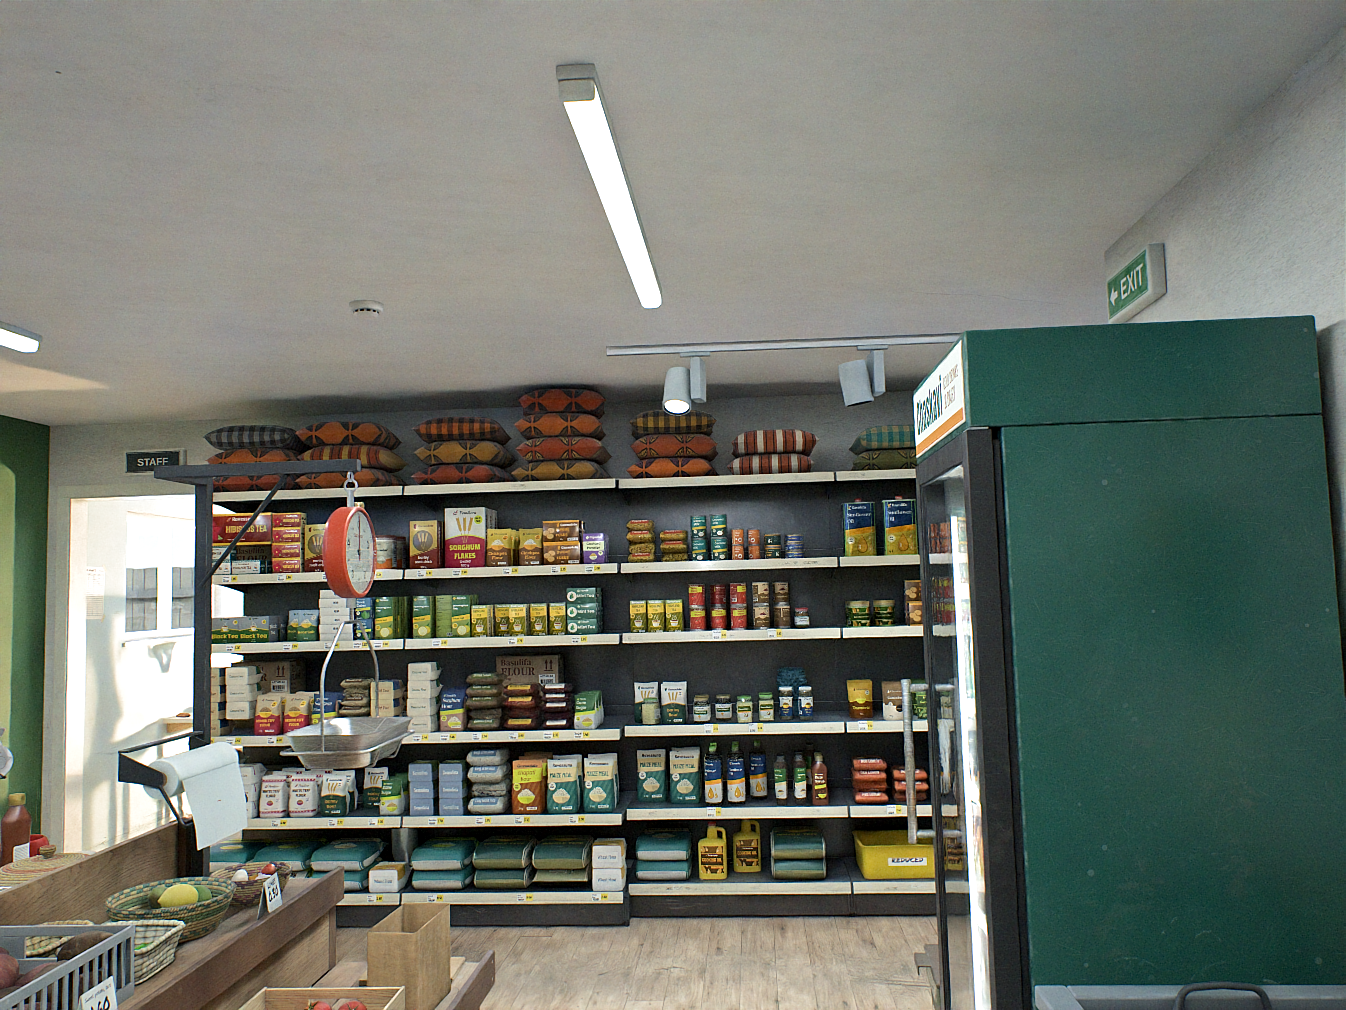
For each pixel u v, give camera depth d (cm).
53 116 210.2
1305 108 202.6
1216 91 213.5
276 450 503.7
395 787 485.1
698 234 291.1
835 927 458.6
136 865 239.8
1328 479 199.0
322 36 183.1
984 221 287.0
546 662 510.7
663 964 419.1
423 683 482.4
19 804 249.1
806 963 415.7
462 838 498.5
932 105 216.2
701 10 178.2
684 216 276.7
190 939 213.3
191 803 230.4
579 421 489.8
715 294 351.1
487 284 332.5
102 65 190.8
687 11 178.4
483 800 476.8
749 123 222.2
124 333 380.2
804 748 519.1
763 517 530.0
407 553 542.0
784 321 389.5
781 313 378.0
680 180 252.2
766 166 245.2
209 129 217.9
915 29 186.3
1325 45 195.1
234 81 198.1
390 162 237.0
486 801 476.3
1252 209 224.9
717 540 490.1
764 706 488.0
